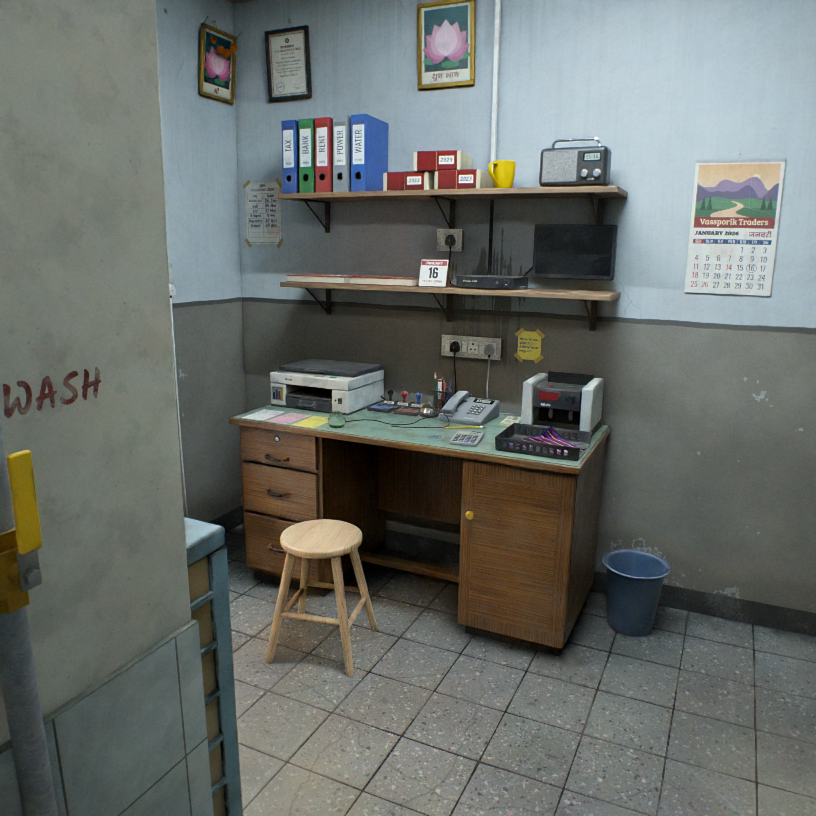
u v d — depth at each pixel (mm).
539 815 1785
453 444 2495
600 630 2691
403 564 3024
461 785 1889
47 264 541
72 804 608
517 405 2979
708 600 2793
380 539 3324
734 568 2724
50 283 545
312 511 2804
